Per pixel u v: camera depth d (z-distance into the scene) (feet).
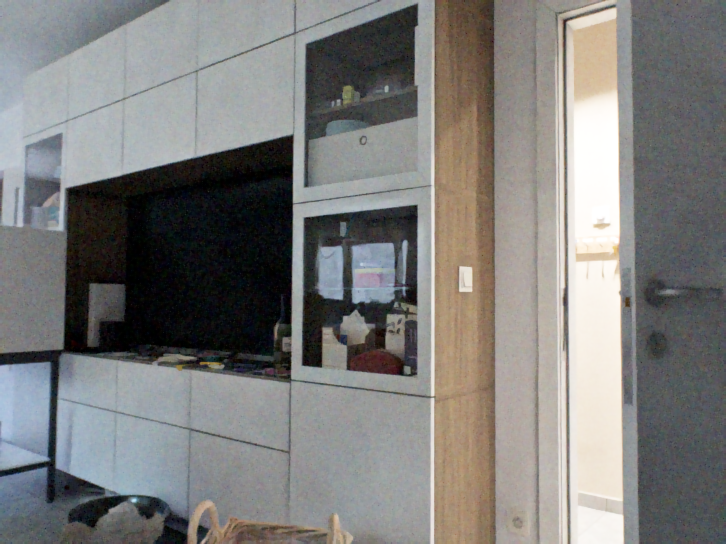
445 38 6.280
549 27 6.692
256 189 9.011
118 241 11.765
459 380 6.334
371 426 6.349
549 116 6.650
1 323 9.535
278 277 8.631
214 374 8.041
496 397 6.961
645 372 4.037
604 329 10.042
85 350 10.936
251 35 7.848
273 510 7.227
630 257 4.066
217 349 9.428
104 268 11.530
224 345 9.330
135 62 9.631
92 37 11.676
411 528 5.984
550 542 6.445
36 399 11.358
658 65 4.210
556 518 6.416
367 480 6.353
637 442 3.981
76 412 10.368
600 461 9.994
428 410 5.917
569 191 6.697
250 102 7.806
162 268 10.479
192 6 8.711
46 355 10.088
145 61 9.445
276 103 7.493
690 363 4.224
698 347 4.265
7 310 9.609
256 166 9.075
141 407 9.109
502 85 7.077
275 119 7.492
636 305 4.027
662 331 4.120
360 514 6.393
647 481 4.004
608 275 10.037
